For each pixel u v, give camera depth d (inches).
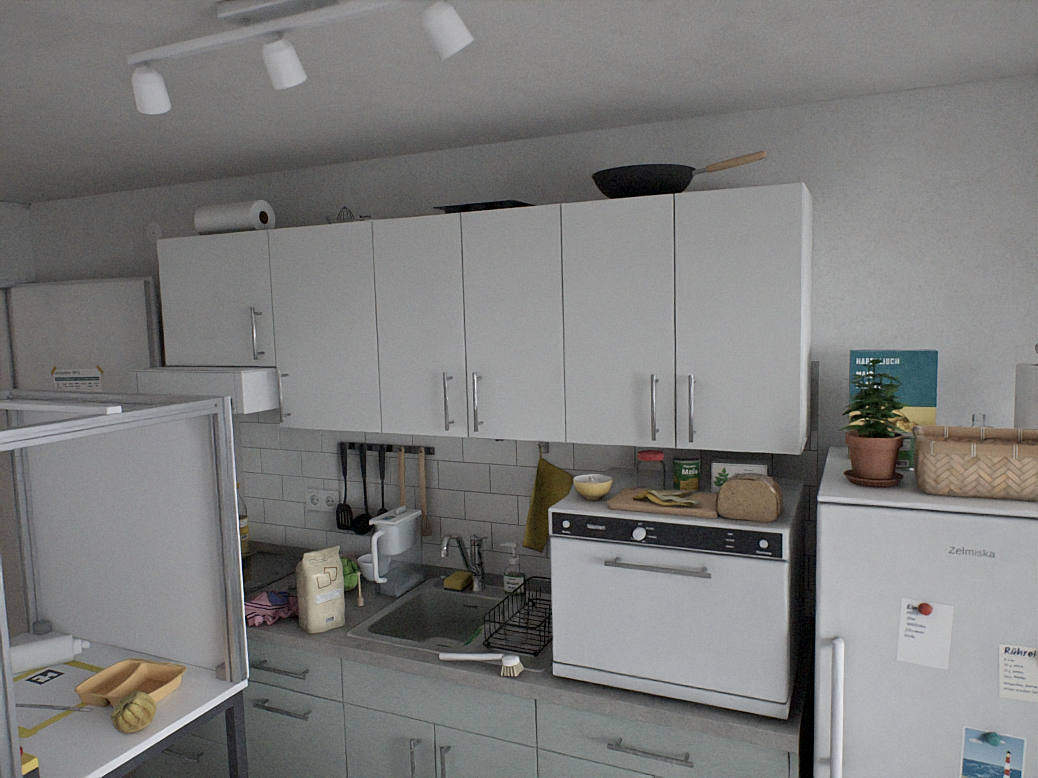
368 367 90.40
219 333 99.79
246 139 88.63
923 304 76.89
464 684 77.64
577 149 90.35
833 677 59.36
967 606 56.98
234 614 81.15
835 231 79.58
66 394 88.58
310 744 87.43
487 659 75.97
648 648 68.89
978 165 73.69
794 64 66.15
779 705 64.71
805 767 73.09
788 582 64.03
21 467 95.04
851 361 73.20
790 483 78.42
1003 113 72.41
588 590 70.78
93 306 120.33
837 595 60.79
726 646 65.85
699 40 59.40
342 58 61.25
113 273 125.79
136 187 119.18
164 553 86.61
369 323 89.68
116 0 48.85
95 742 71.29
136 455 86.89
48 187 116.95
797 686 71.10
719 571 65.42
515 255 80.92
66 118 77.14
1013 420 74.67
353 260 89.70
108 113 75.71
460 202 97.58
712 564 65.62
